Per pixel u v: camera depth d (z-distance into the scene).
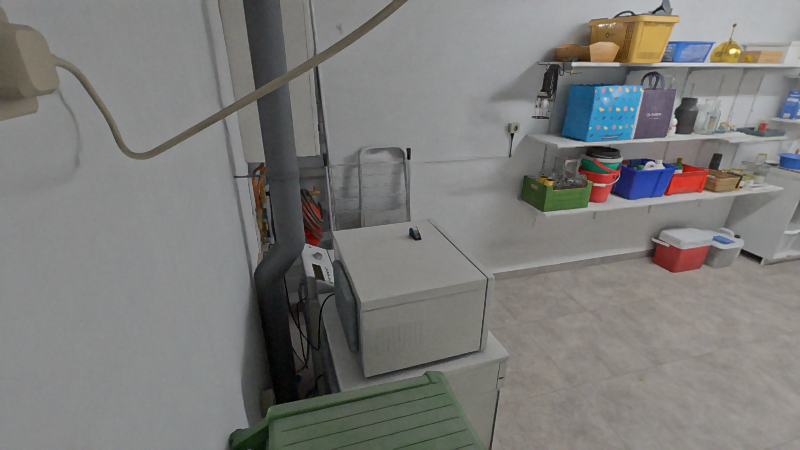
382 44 2.404
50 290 0.330
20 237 0.302
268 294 1.553
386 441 0.815
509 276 3.448
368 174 2.713
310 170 2.508
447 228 3.075
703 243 3.514
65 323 0.345
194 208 0.818
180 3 0.895
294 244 1.501
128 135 0.525
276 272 1.525
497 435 2.024
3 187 0.290
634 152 3.303
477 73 2.647
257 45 1.210
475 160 2.906
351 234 1.536
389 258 1.355
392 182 2.787
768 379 2.395
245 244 1.495
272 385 1.862
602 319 2.933
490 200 3.085
